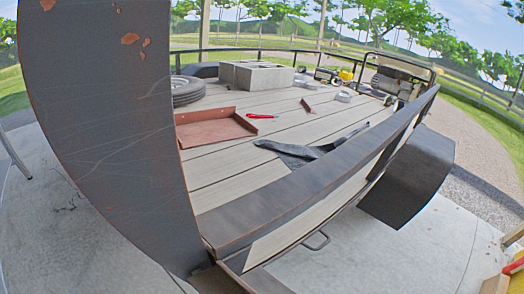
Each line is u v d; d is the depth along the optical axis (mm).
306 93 1495
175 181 76
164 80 52
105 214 62
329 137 900
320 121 1050
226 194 562
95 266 542
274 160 723
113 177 57
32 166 1008
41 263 435
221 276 145
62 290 359
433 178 557
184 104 1090
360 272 616
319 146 811
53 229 641
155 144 62
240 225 153
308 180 208
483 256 458
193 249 122
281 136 880
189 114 892
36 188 845
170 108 58
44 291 304
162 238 93
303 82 1636
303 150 763
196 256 134
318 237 821
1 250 360
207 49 1556
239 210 168
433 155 596
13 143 1203
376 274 590
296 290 563
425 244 690
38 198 783
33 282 315
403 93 1467
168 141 64
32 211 685
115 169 57
